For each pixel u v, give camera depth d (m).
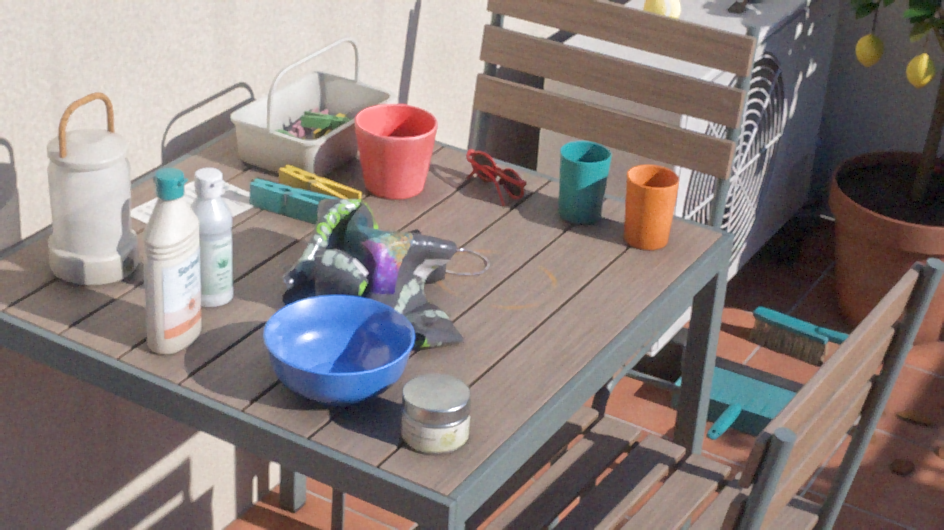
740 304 3.510
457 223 2.189
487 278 2.070
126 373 1.852
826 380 1.749
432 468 1.729
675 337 3.209
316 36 2.588
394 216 2.195
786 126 3.436
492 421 1.807
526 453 1.810
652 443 2.258
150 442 2.526
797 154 3.562
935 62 3.597
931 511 2.933
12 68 2.036
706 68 2.975
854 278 3.383
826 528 2.154
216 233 1.927
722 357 3.327
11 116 2.059
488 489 1.749
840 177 3.454
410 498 1.702
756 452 1.636
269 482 2.869
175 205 1.816
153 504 2.583
